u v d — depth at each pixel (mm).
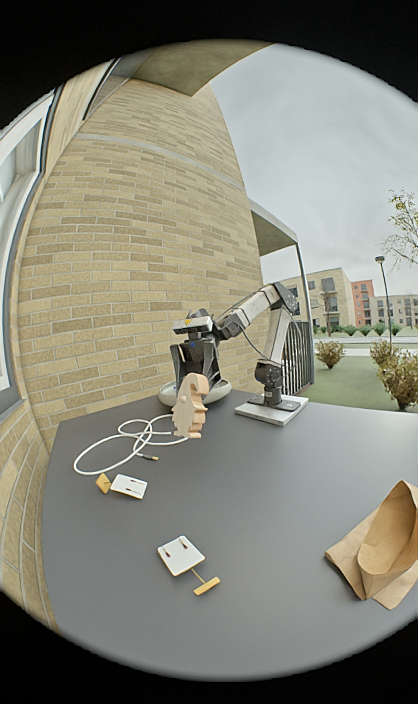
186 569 115
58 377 672
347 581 65
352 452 310
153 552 148
